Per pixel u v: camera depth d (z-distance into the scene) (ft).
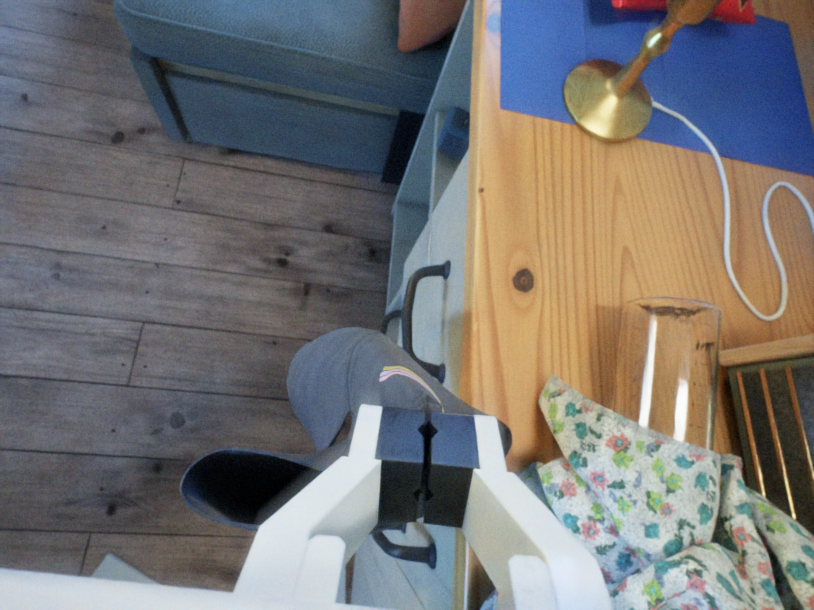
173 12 2.501
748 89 1.442
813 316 1.239
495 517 0.250
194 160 3.764
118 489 3.006
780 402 0.961
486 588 0.876
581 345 1.066
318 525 0.223
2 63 3.641
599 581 0.204
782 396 0.958
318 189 3.913
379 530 0.547
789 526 0.831
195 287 3.472
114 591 0.166
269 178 3.846
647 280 1.157
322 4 2.682
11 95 3.584
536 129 1.219
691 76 1.403
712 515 0.792
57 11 3.866
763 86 1.461
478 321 1.028
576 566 0.210
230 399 3.302
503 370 1.008
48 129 3.570
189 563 2.975
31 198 3.399
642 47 1.086
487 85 1.226
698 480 0.801
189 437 3.178
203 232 3.600
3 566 2.773
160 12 2.496
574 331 1.072
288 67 2.703
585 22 1.371
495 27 1.291
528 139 1.203
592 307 1.101
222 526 3.072
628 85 1.184
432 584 1.225
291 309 3.579
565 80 1.279
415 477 0.274
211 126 3.376
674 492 0.782
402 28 2.669
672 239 1.211
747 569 0.735
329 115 3.168
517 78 1.251
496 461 0.271
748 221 1.287
